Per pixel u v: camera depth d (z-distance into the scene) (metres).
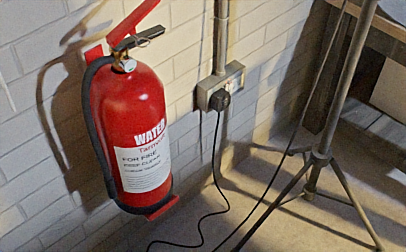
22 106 0.875
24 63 0.821
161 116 0.914
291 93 1.700
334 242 1.541
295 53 1.533
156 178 1.031
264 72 1.461
